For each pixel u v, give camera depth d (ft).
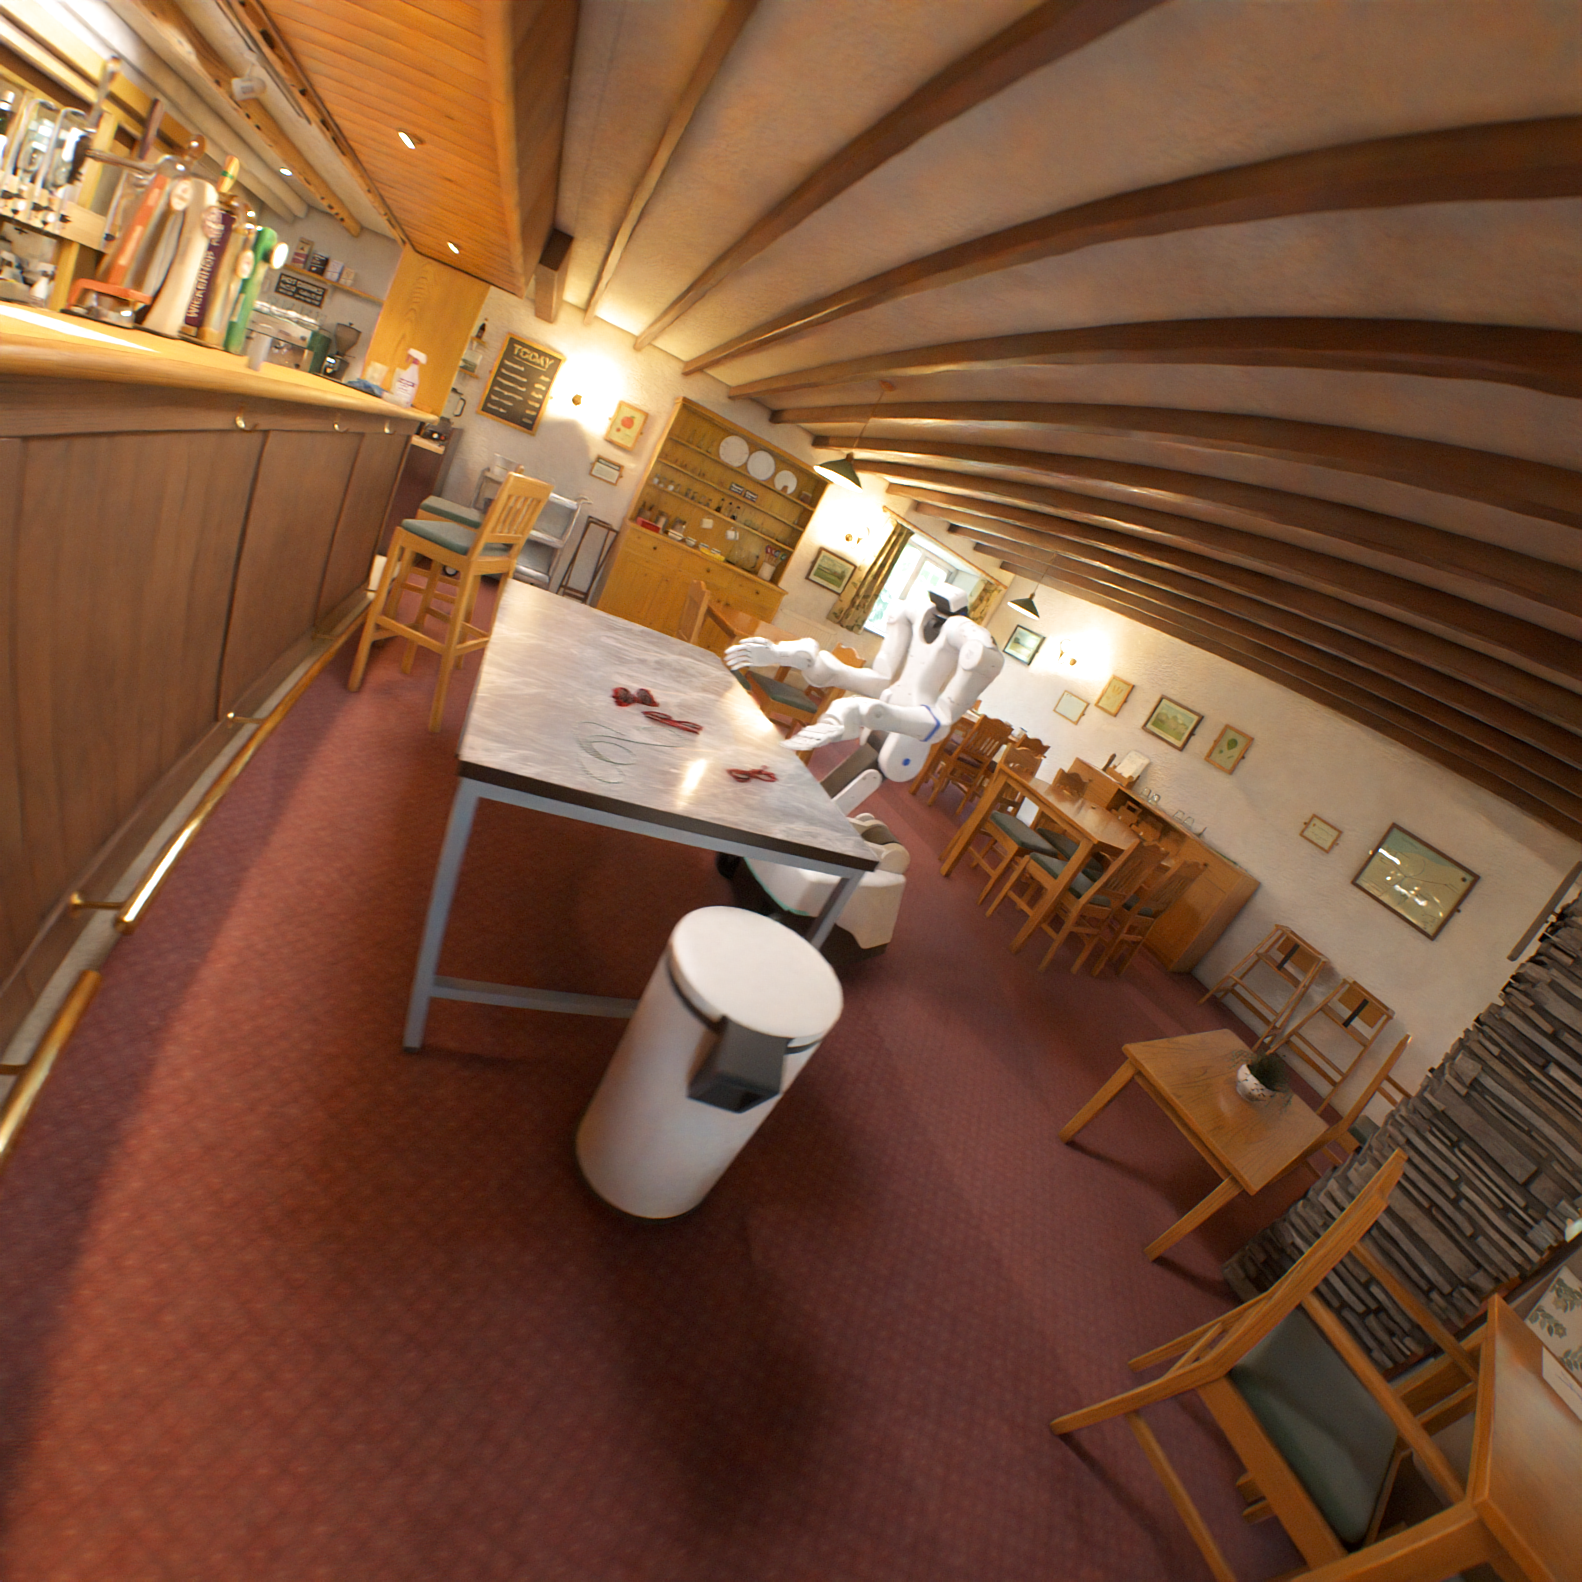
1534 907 7.975
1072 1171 5.600
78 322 2.060
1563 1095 2.988
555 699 4.079
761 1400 2.702
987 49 2.447
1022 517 13.422
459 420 13.421
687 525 17.047
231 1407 1.568
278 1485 1.424
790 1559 1.974
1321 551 6.510
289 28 2.296
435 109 3.248
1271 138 2.166
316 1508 1.427
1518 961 8.023
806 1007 3.083
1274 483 5.838
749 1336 3.034
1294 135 2.062
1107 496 9.595
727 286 8.480
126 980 2.825
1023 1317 3.806
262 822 4.603
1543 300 1.852
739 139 4.499
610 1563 1.727
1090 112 2.685
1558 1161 2.901
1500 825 8.781
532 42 2.749
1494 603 4.653
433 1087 3.547
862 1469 2.502
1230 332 3.834
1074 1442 2.948
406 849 5.373
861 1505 2.314
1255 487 6.149
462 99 3.047
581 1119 3.879
